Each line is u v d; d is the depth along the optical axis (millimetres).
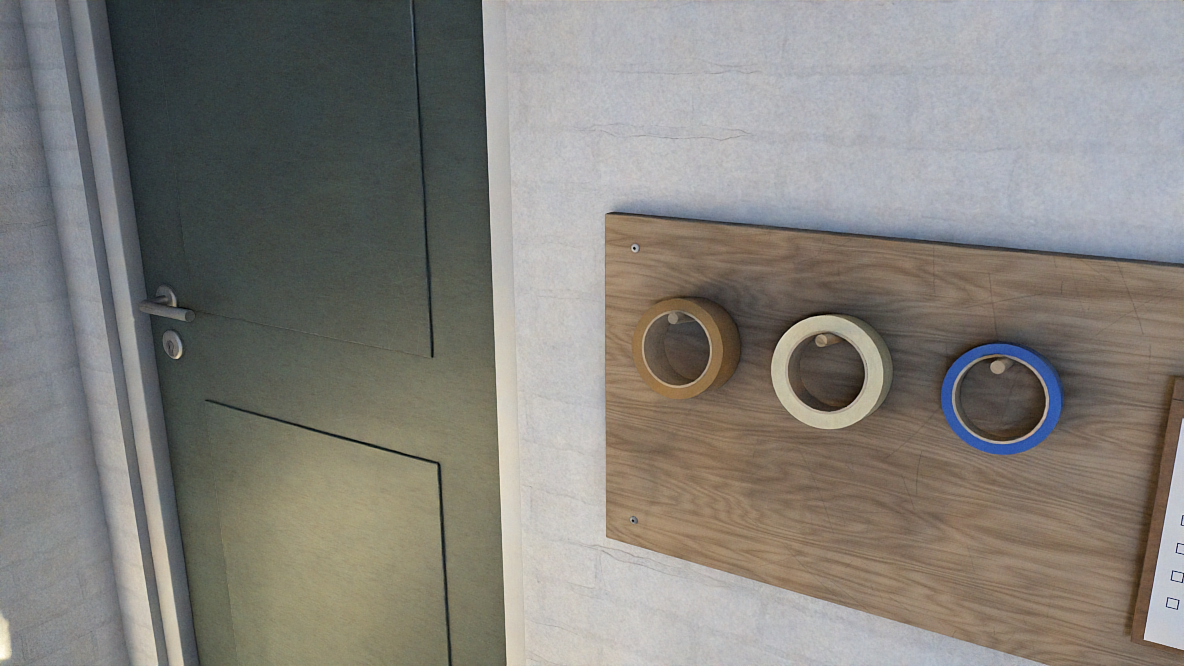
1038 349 874
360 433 1486
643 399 1113
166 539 1803
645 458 1132
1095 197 837
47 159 1661
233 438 1654
